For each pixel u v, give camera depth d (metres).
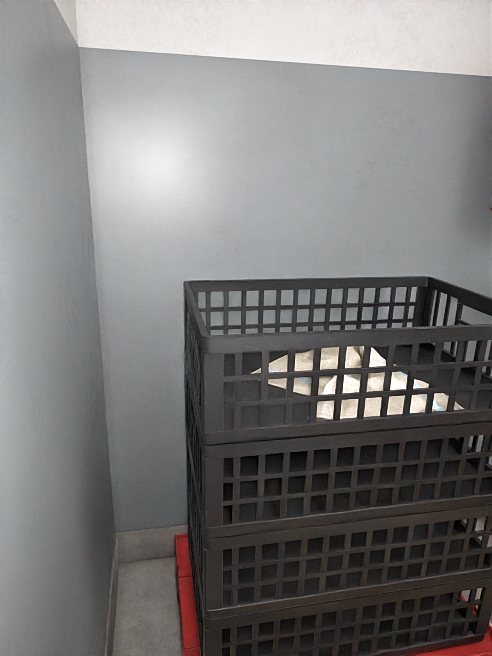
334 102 1.038
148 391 1.160
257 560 0.750
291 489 0.832
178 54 0.952
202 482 0.705
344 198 1.107
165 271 1.079
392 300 1.049
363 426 0.708
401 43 1.028
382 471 0.890
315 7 0.974
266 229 1.094
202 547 0.785
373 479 0.745
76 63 0.876
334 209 1.111
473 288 1.248
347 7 0.986
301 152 1.057
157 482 1.242
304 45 0.992
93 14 0.904
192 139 1.005
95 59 0.927
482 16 1.043
